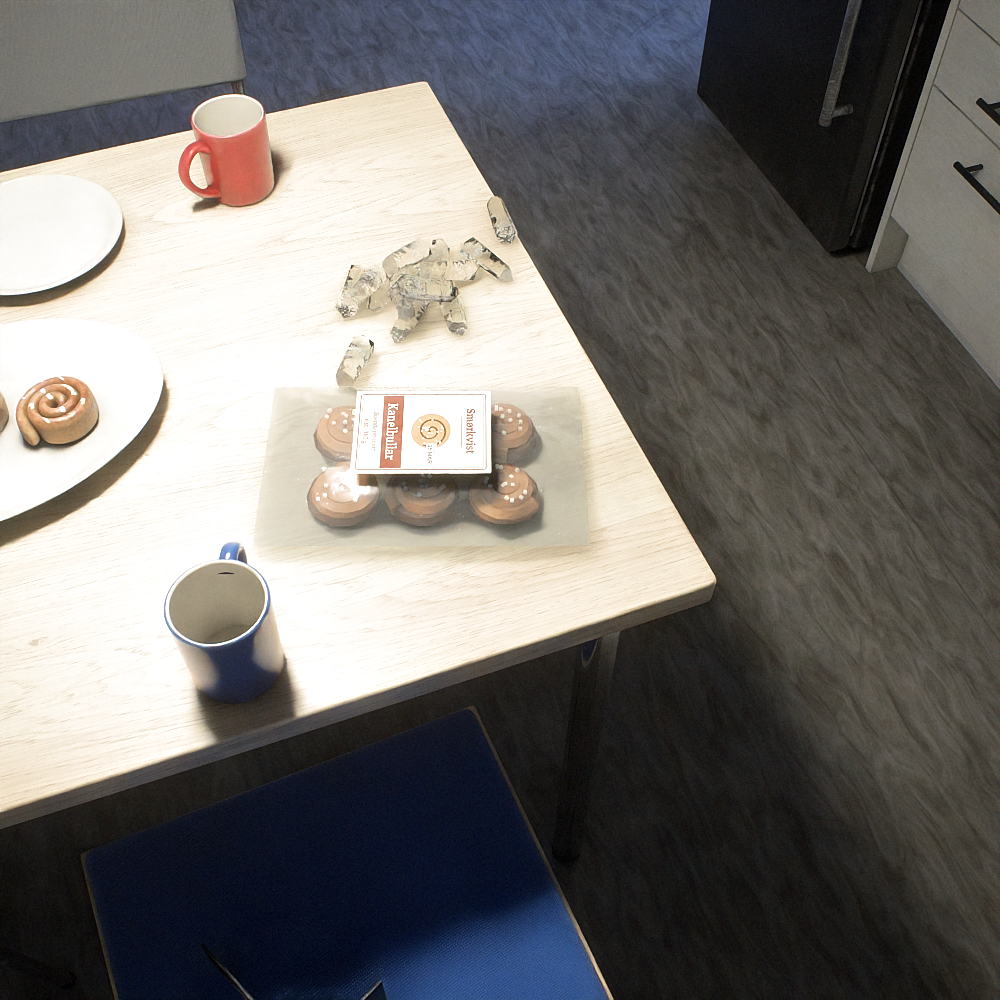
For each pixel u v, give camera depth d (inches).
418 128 55.13
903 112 82.28
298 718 36.70
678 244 94.29
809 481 79.69
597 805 65.60
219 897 44.17
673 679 70.46
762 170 96.92
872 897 62.45
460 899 44.23
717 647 71.81
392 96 56.71
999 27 71.15
